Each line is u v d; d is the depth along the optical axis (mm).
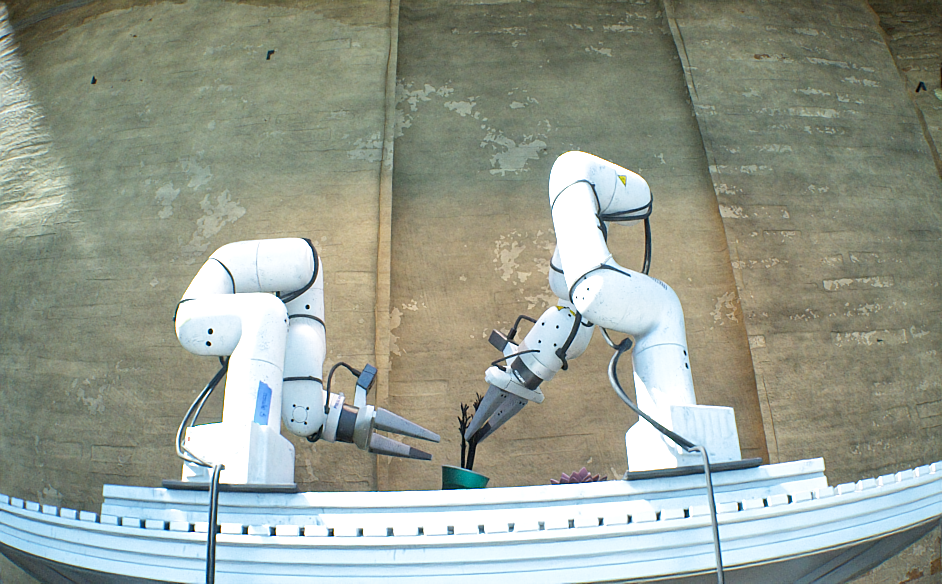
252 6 2461
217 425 888
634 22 2564
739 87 2317
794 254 2012
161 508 839
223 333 1001
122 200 2056
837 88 2330
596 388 1896
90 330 1849
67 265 1944
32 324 1848
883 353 1870
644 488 864
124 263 1950
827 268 1989
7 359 1796
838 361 1861
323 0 2473
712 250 2101
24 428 1702
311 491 1677
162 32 2413
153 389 1780
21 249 1970
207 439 884
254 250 1189
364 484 1693
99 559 791
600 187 1114
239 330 999
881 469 1707
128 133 2188
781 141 2203
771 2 2552
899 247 2029
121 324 1860
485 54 2454
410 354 1940
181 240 1993
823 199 2105
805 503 840
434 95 2361
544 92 2373
